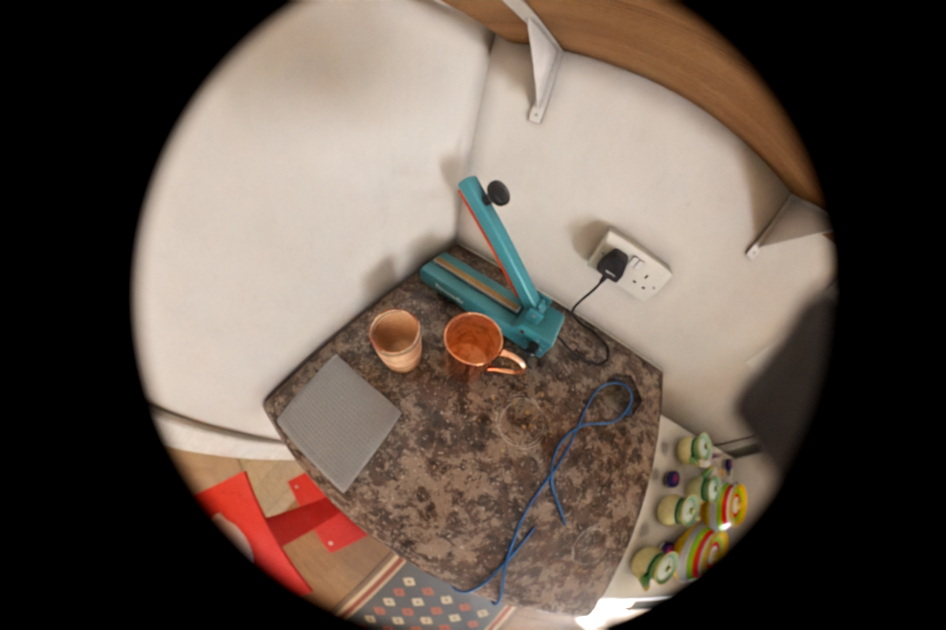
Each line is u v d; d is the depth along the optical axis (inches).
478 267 20.55
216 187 3.03
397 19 3.77
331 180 7.54
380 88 6.23
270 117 3.43
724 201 7.03
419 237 16.63
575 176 12.34
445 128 11.39
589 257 15.46
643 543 6.87
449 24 5.41
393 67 5.80
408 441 9.93
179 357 2.87
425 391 12.15
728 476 9.55
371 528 5.96
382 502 7.20
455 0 3.33
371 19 3.13
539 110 10.33
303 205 6.97
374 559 16.75
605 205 12.38
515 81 9.76
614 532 6.92
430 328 15.18
